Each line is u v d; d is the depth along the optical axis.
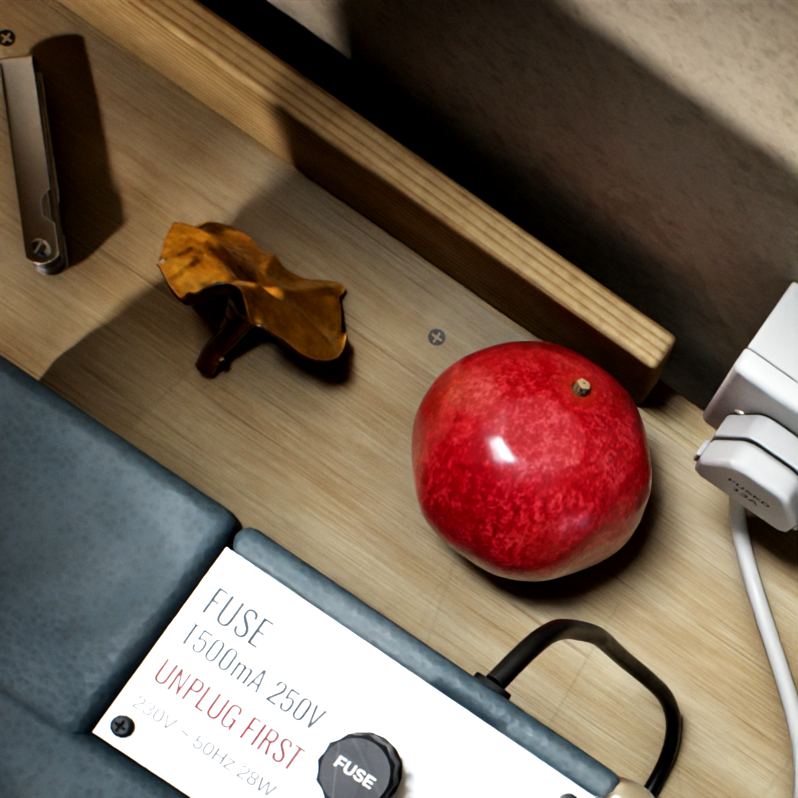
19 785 0.322
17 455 0.326
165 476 0.331
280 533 0.627
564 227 0.608
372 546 0.631
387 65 0.565
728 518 0.650
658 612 0.643
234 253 0.605
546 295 0.578
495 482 0.542
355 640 0.336
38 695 0.324
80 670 0.325
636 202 0.536
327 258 0.636
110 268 0.625
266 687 0.333
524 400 0.545
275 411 0.630
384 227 0.634
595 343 0.596
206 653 0.332
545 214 0.608
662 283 0.597
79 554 0.326
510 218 0.641
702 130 0.451
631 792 0.337
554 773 0.339
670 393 0.650
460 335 0.641
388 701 0.336
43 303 0.621
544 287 0.576
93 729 0.329
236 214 0.633
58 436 0.328
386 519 0.632
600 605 0.641
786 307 0.511
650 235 0.557
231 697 0.332
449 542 0.574
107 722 0.329
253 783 0.331
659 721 0.641
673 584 0.645
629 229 0.565
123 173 0.629
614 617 0.641
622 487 0.562
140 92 0.631
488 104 0.538
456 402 0.551
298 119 0.570
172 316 0.627
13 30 0.627
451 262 0.619
